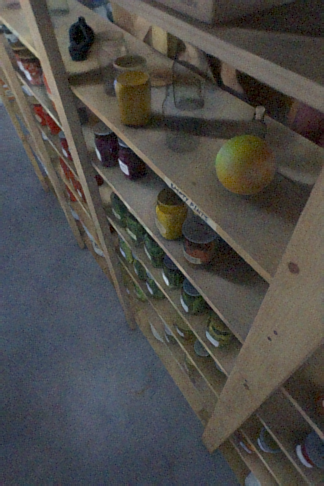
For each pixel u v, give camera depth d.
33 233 2.708
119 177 0.984
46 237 2.677
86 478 1.641
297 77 0.271
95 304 2.271
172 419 1.802
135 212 0.887
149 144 0.659
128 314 1.942
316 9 0.371
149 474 1.646
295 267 0.333
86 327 2.162
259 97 0.927
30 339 2.115
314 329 0.356
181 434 1.755
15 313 2.237
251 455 1.204
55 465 1.679
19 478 1.650
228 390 0.785
